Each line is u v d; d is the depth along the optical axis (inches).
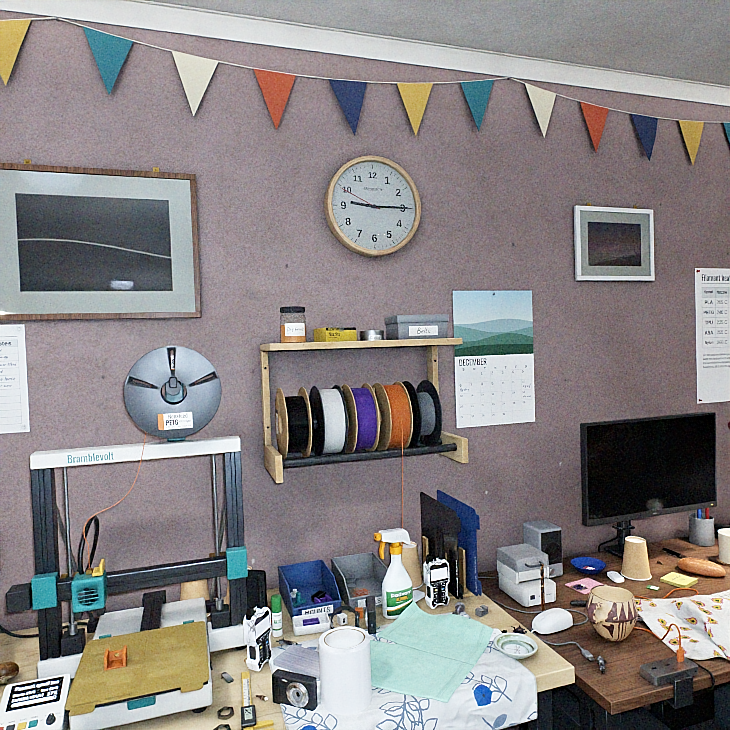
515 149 74.75
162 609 55.29
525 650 49.57
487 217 73.62
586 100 78.10
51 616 46.82
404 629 54.15
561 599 64.95
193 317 61.91
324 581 64.37
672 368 83.58
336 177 65.44
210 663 46.52
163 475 61.77
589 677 49.78
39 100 57.49
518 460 75.66
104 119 59.38
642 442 71.86
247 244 64.16
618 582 68.83
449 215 71.93
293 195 65.70
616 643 55.18
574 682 47.47
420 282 70.83
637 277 80.53
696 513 82.62
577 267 77.36
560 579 70.40
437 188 71.35
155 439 61.45
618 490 70.81
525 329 75.49
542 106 75.23
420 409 61.21
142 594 61.30
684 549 78.92
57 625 46.97
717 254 85.93
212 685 46.51
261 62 64.32
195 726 41.48
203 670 41.71
